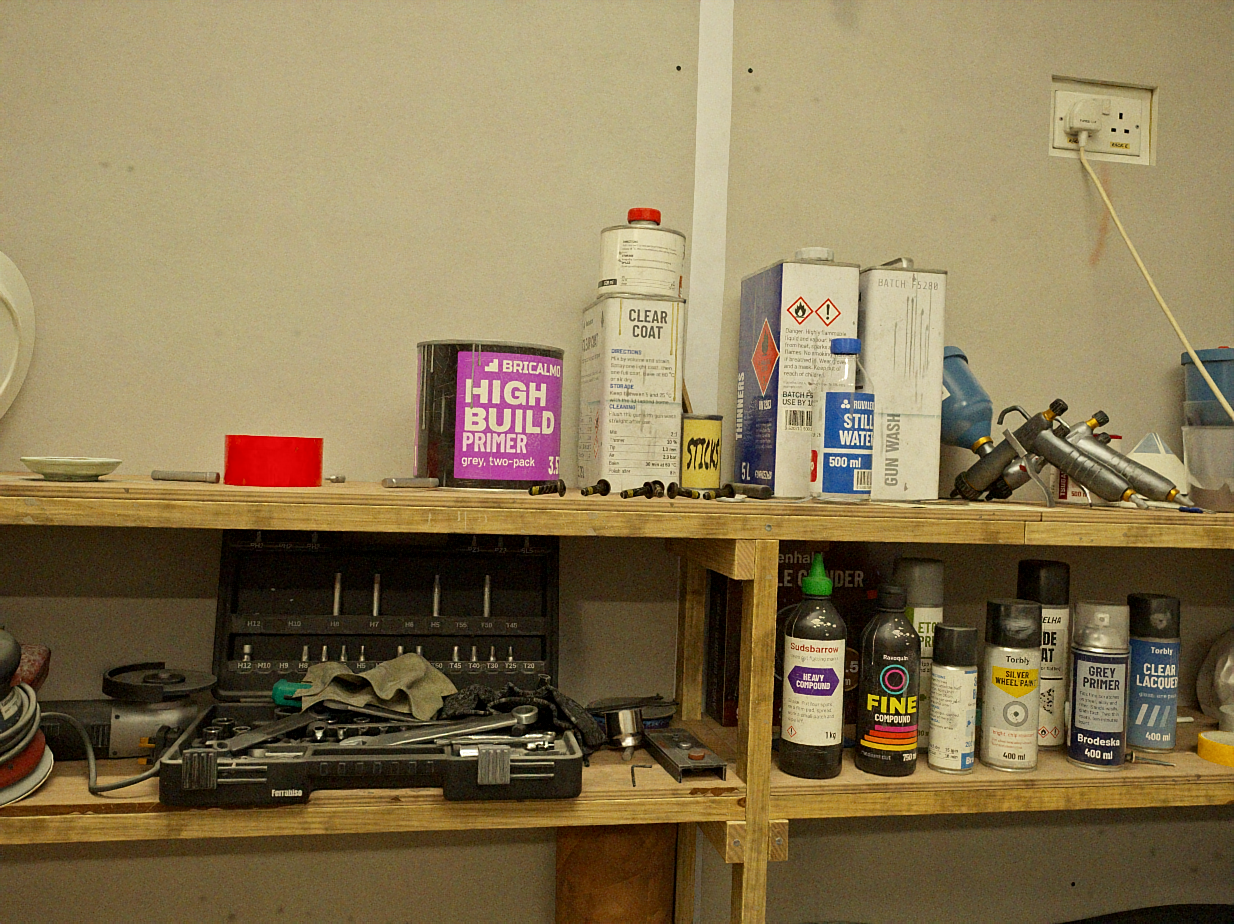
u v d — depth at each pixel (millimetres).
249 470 1142
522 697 1197
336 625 1306
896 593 1218
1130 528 1242
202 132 1346
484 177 1414
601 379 1269
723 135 1474
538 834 1445
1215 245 1626
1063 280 1579
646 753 1269
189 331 1347
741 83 1479
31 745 1044
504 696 1208
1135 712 1360
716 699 1432
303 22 1366
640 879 1313
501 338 1422
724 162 1475
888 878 1544
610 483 1249
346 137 1379
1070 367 1584
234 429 1360
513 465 1180
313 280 1375
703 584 1438
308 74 1369
